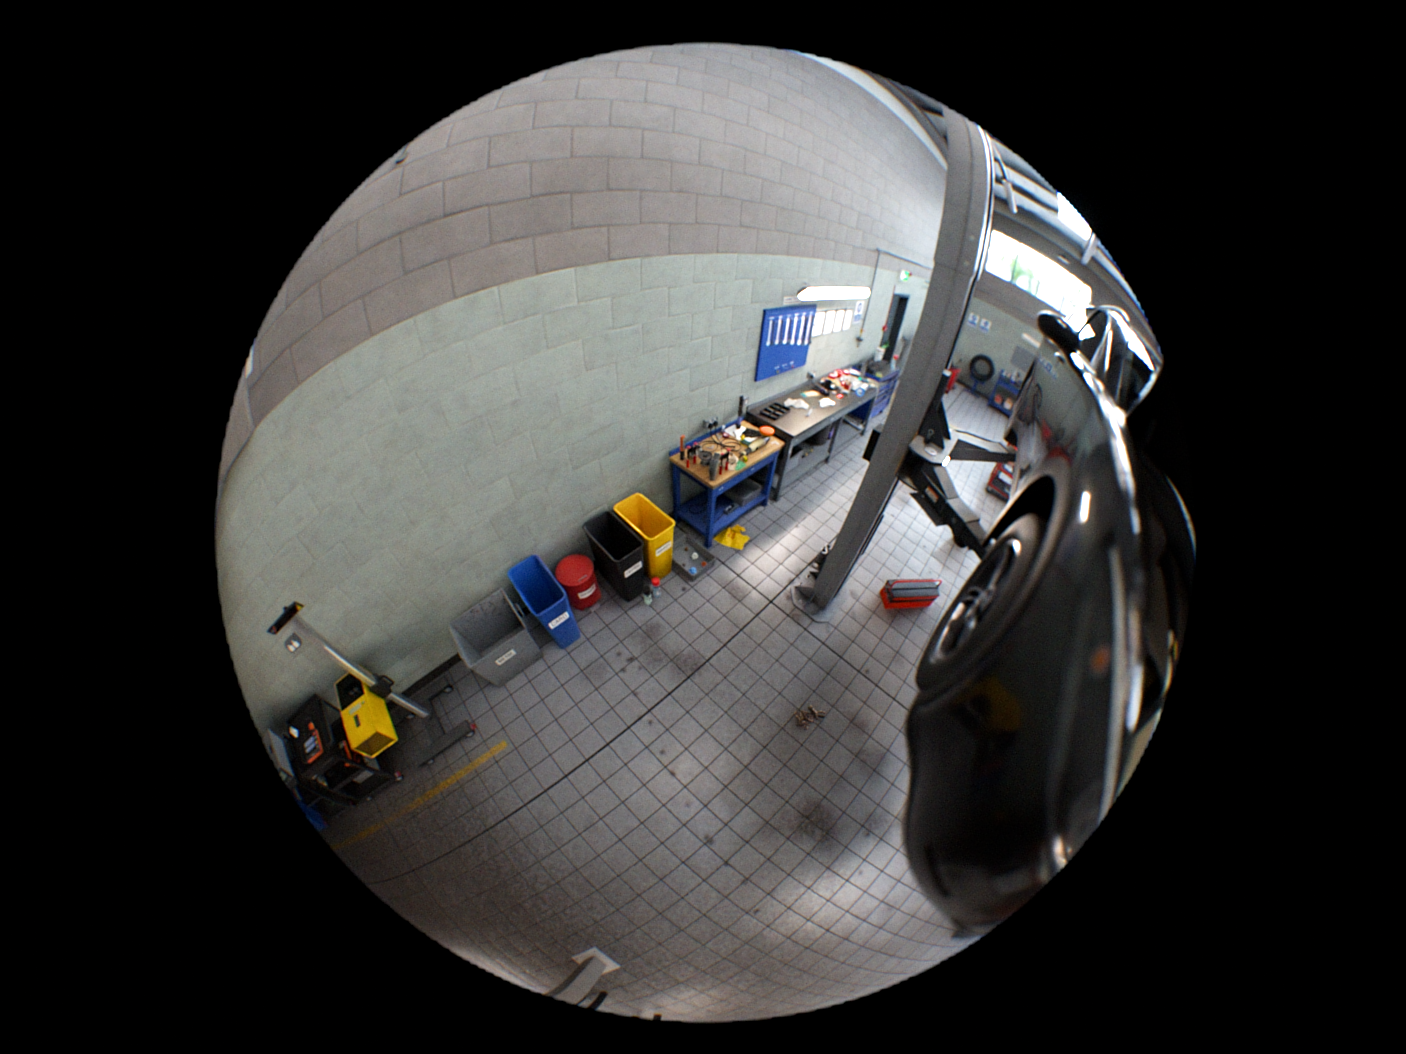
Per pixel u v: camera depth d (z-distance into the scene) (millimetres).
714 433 3347
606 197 1352
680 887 1558
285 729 1008
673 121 1140
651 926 1323
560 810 1853
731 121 1300
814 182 2108
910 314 5461
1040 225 3210
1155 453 368
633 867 1636
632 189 1402
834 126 1653
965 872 273
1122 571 271
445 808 1655
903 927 1131
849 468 4513
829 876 1585
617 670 2617
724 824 1887
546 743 2171
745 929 1326
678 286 2098
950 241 990
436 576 1982
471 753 2009
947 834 358
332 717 1529
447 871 1279
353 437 1161
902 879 1471
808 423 3474
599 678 2560
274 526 888
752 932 1305
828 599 2925
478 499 1972
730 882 1593
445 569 2016
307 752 908
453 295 1190
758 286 2587
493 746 2083
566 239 1399
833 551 2627
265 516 813
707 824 1884
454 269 1105
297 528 1039
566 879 1503
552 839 1696
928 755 579
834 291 3027
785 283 2775
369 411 1174
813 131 1633
